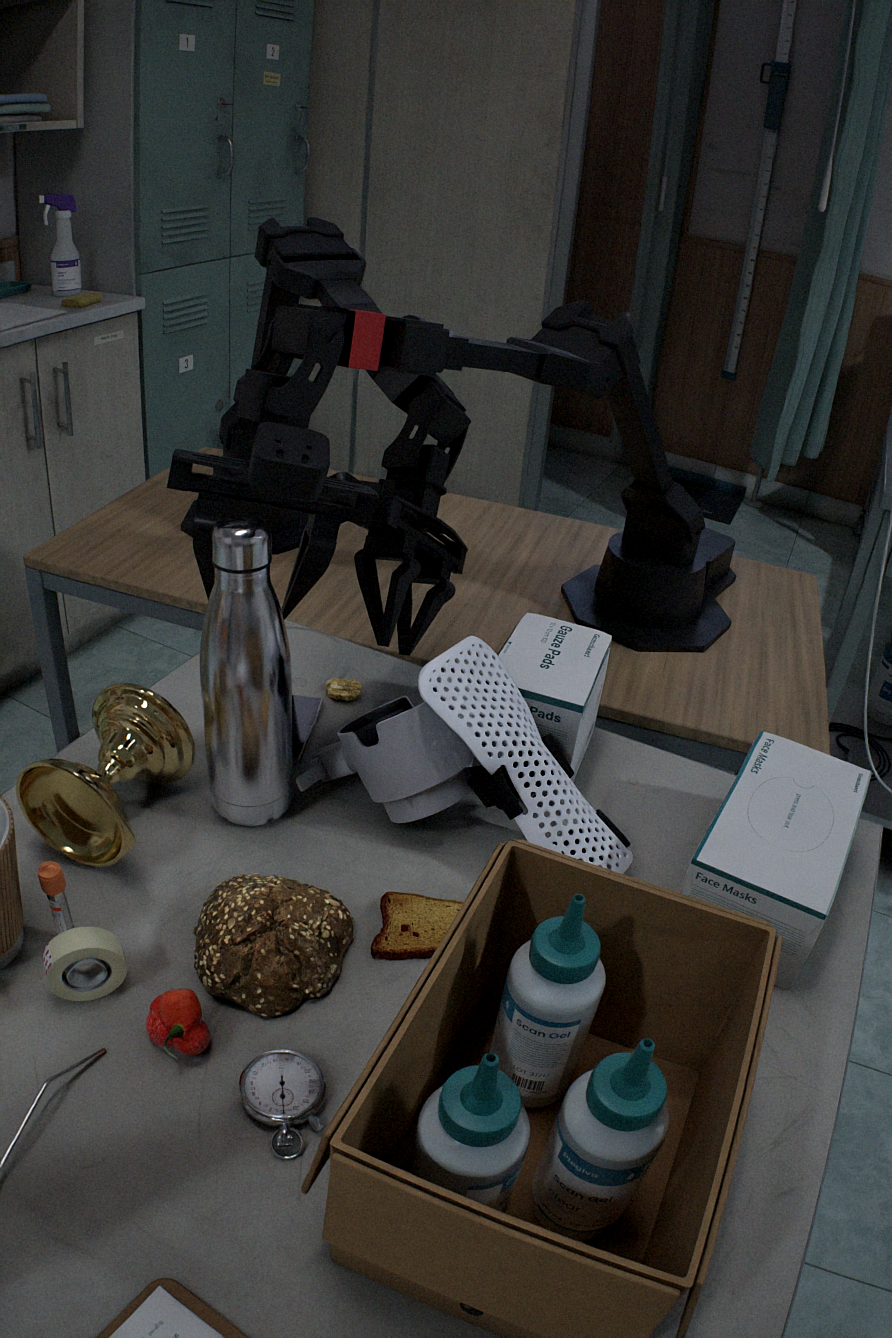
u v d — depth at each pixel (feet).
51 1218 1.417
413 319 2.203
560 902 1.735
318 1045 1.831
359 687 2.932
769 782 2.272
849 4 6.739
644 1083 1.277
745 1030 1.408
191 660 3.048
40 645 3.952
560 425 12.660
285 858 2.304
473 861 2.348
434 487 2.569
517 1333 1.276
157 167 6.294
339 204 8.091
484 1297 1.144
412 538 2.449
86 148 6.235
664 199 9.411
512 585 3.793
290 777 2.384
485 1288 1.133
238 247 7.493
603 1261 1.033
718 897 2.020
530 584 3.814
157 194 6.407
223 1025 1.850
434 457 2.560
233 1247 1.424
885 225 9.437
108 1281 1.332
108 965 1.871
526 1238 1.058
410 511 2.466
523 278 7.637
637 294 10.059
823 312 7.997
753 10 8.926
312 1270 1.402
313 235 3.135
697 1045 1.770
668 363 11.523
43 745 6.381
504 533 4.234
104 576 3.611
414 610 3.552
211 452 4.890
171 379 7.333
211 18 6.116
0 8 5.751
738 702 3.166
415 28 6.949
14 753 6.270
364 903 2.195
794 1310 3.301
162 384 7.254
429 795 2.299
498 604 3.644
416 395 2.595
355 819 2.452
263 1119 1.632
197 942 1.961
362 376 8.850
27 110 5.662
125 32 5.610
